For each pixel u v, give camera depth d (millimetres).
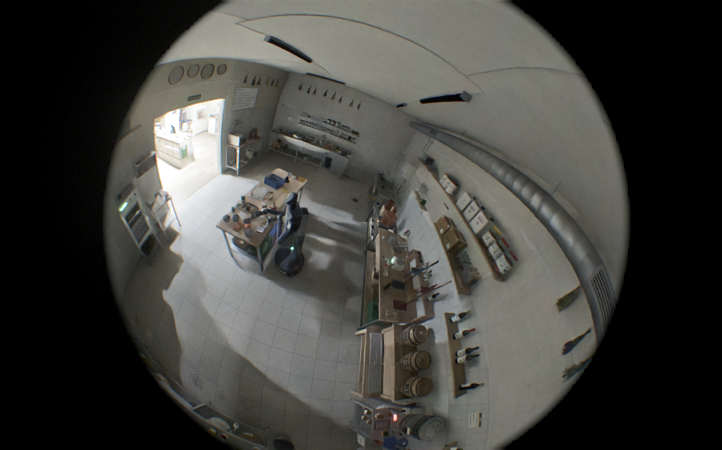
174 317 805
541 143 483
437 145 3266
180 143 1940
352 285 2926
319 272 2821
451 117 1704
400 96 2255
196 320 1082
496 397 419
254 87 2611
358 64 1256
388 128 4962
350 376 1648
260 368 1203
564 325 304
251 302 1838
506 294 997
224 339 1202
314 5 203
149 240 919
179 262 1385
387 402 1059
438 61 538
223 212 2576
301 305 2223
